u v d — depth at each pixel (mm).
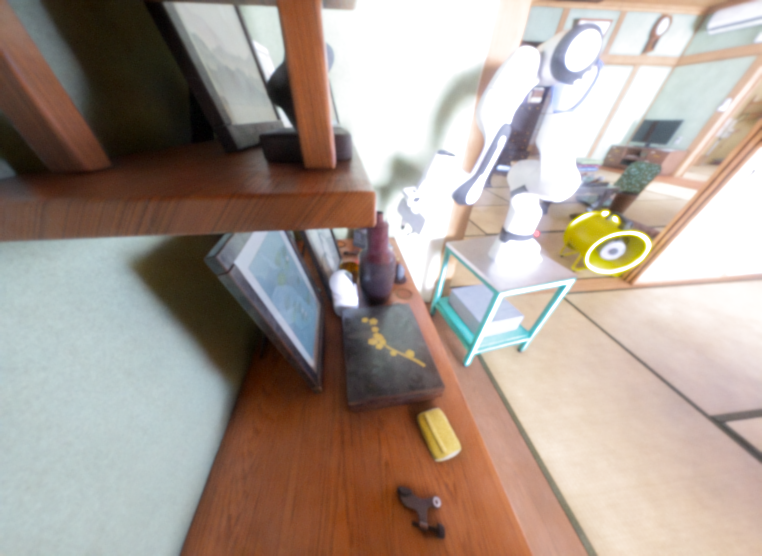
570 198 3506
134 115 307
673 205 3252
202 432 399
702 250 1560
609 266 1749
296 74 171
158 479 308
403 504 377
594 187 2728
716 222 1418
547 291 1654
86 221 148
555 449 869
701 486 784
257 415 487
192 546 339
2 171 185
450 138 949
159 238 334
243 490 390
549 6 3943
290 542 343
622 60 4509
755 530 701
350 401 446
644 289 1674
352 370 500
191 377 381
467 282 1734
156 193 150
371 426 471
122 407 267
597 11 4060
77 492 221
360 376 489
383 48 760
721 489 778
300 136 196
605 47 4371
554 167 711
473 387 1065
